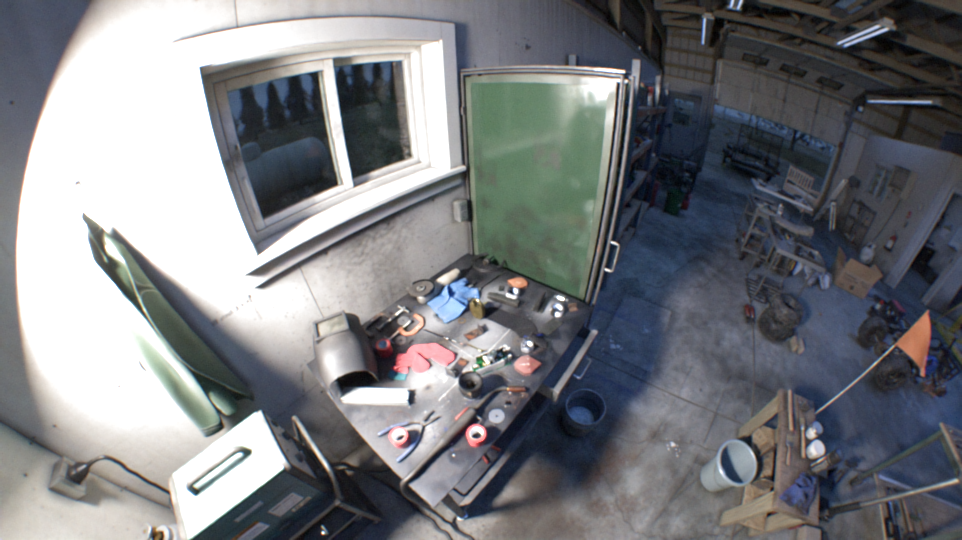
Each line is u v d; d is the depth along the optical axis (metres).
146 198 0.414
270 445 0.620
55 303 0.221
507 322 1.194
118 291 0.340
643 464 1.291
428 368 1.008
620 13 2.406
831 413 1.100
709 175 6.183
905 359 0.842
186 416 0.598
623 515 1.065
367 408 0.864
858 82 2.054
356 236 1.067
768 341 1.850
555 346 1.083
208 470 0.459
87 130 0.226
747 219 2.941
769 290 2.411
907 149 1.566
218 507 0.414
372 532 1.028
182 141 0.454
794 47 2.715
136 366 0.442
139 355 0.416
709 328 2.097
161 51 0.306
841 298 2.089
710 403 1.525
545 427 1.581
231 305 0.716
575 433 1.474
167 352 0.453
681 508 1.013
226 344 0.721
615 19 2.451
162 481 0.483
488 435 0.797
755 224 2.838
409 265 1.359
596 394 1.515
